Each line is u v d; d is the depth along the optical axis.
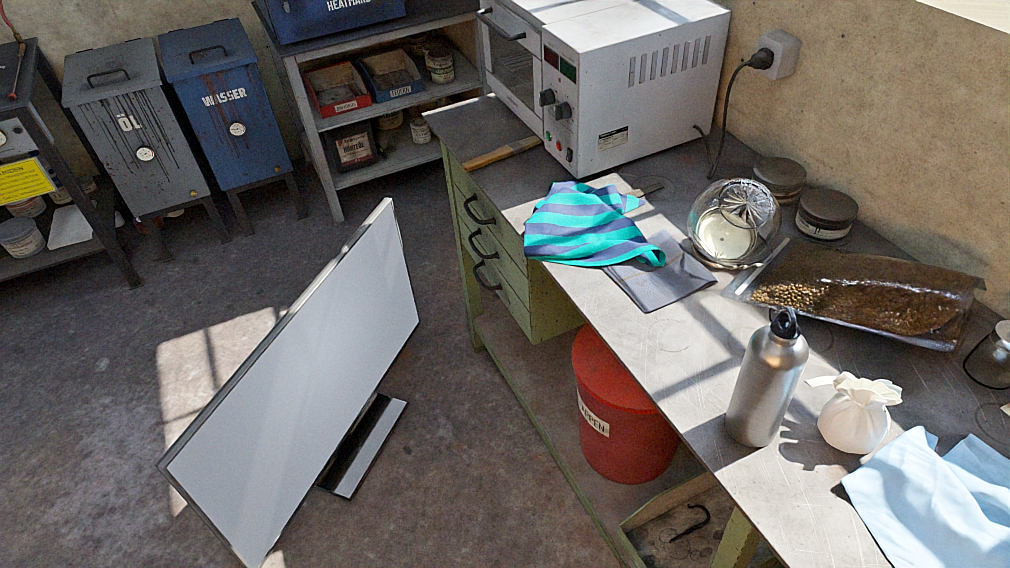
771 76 1.272
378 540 1.766
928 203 1.114
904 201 1.155
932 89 1.037
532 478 1.874
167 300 2.522
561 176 1.413
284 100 3.015
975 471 0.848
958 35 0.971
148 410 2.136
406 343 2.189
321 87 2.733
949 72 1.003
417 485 1.879
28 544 1.818
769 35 1.255
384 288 1.962
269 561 1.741
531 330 1.556
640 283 1.144
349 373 1.874
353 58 2.963
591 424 1.542
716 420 0.939
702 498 1.622
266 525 1.646
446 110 1.659
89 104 2.204
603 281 1.165
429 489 1.868
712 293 1.127
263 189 3.044
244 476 1.517
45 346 2.379
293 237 2.764
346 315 1.790
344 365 1.838
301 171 3.138
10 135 2.071
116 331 2.414
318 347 1.693
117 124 2.282
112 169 2.368
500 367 1.999
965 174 1.036
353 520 1.812
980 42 0.947
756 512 0.835
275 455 1.616
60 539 1.823
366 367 1.963
